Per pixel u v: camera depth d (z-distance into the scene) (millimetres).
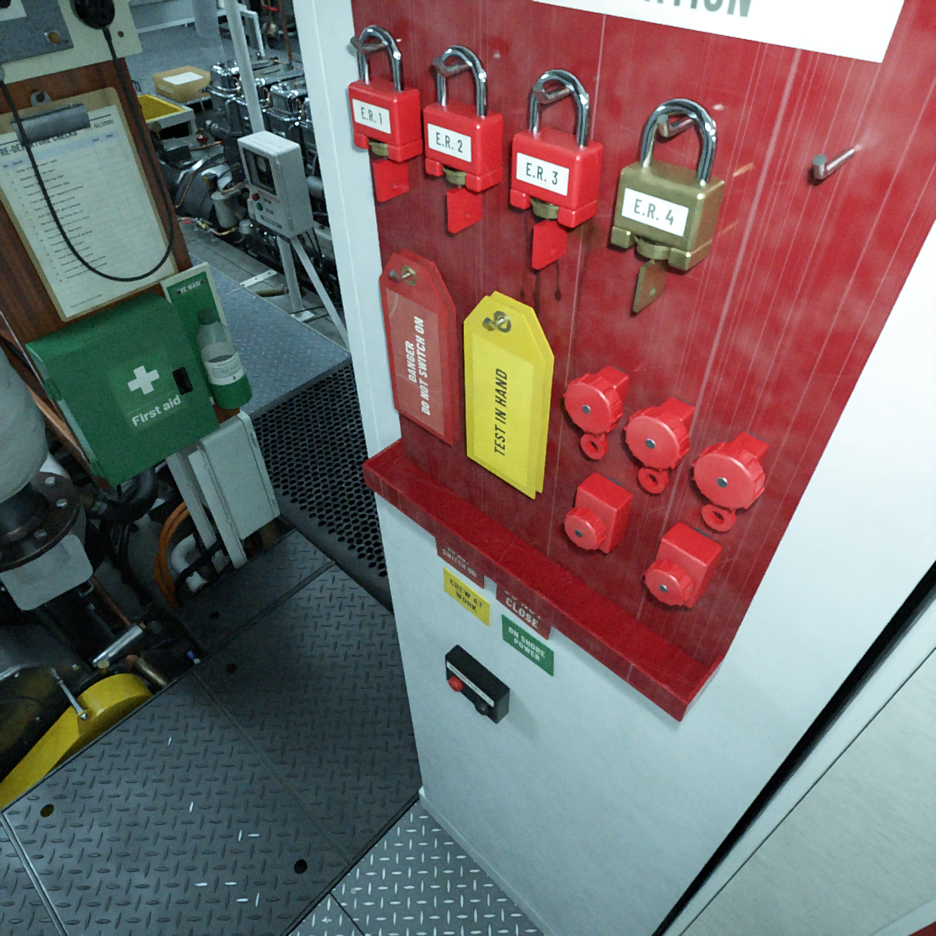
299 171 2301
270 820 1361
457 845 1322
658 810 634
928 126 223
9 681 1457
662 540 393
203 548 2202
